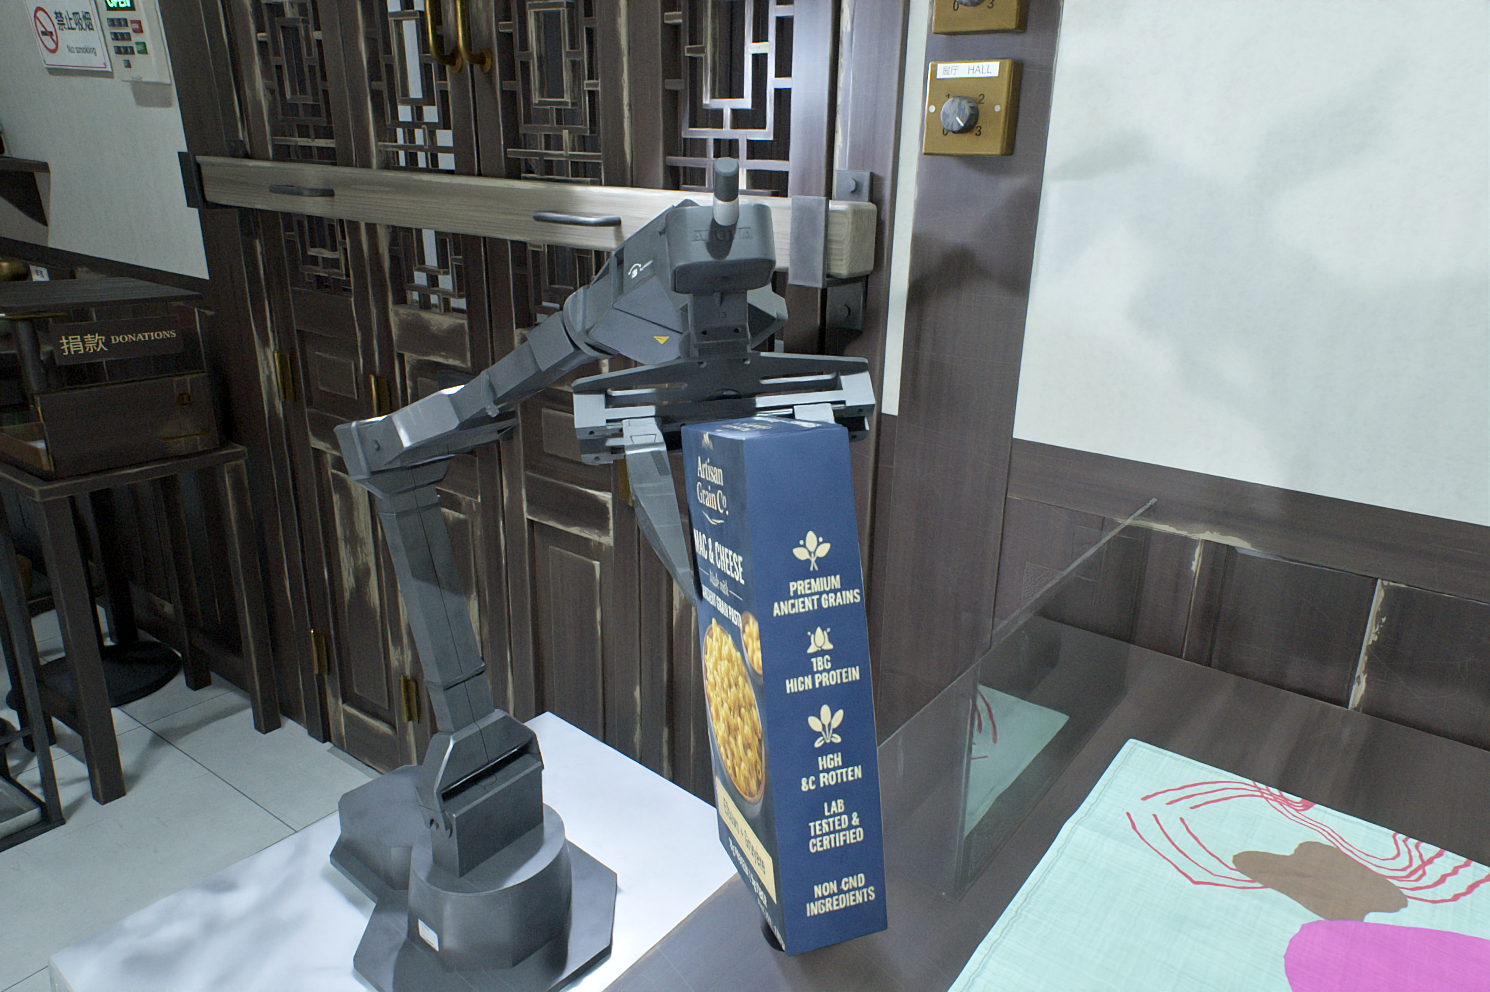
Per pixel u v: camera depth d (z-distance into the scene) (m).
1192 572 0.993
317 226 1.911
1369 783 0.809
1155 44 0.903
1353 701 0.935
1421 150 0.811
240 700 2.350
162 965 0.832
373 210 1.499
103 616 2.742
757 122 5.897
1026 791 0.780
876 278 1.107
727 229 0.430
